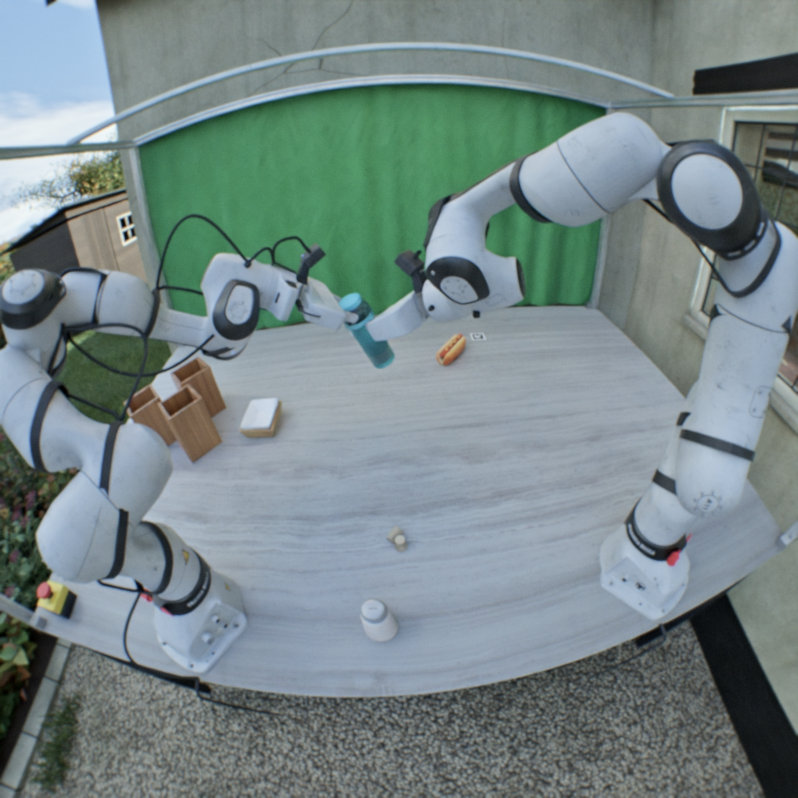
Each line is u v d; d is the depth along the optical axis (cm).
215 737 78.0
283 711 92.8
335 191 114.7
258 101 84.1
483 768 74.2
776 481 71.4
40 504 144.6
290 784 67.8
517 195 39.8
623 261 143.3
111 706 75.6
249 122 91.8
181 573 41.3
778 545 48.3
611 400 97.2
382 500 75.3
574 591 54.9
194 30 64.8
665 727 70.5
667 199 22.9
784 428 69.1
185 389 85.7
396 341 127.9
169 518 69.4
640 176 27.6
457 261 50.3
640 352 118.2
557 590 55.7
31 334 30.0
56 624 40.7
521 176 37.9
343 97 92.0
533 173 35.4
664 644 99.5
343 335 133.7
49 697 67.1
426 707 97.1
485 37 81.4
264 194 110.5
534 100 94.7
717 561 51.5
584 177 30.7
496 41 82.4
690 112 75.9
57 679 74.7
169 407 82.9
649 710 78.4
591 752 71.5
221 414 100.1
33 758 46.0
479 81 87.6
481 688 102.0
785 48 34.1
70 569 23.8
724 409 29.8
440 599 56.9
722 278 27.3
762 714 51.7
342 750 81.6
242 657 46.1
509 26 77.8
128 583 53.8
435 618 54.0
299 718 91.2
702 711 70.0
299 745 81.6
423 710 96.1
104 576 29.0
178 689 91.3
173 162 94.1
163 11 56.5
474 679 44.2
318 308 63.5
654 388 100.6
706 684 78.2
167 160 92.4
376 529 69.6
